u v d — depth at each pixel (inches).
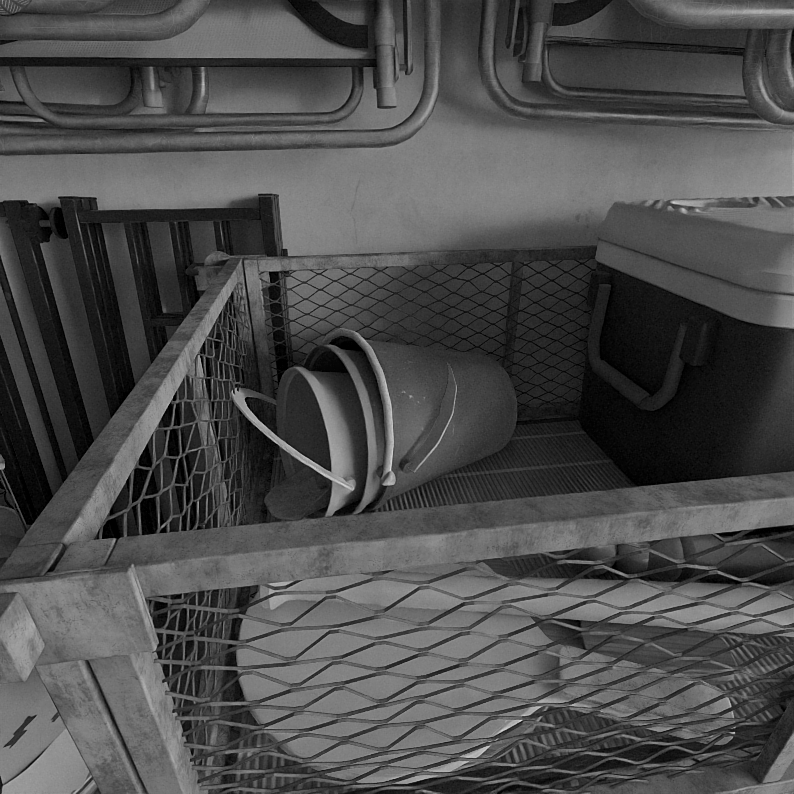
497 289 31.38
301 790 10.93
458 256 25.89
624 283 23.33
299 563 7.15
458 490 24.39
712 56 26.53
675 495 8.03
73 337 30.69
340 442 19.30
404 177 28.04
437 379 21.52
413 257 25.60
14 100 25.06
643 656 15.67
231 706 15.29
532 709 14.09
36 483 32.08
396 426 19.28
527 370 34.11
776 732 12.13
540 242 30.26
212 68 25.09
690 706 13.69
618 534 7.79
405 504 23.47
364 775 10.76
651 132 27.97
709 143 28.46
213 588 7.14
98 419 33.31
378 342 22.16
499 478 25.23
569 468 25.95
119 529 37.52
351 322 31.62
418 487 24.62
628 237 22.49
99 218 25.52
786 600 15.96
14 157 26.17
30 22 17.15
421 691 14.59
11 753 19.02
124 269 29.12
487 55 23.53
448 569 18.76
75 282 29.24
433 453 21.13
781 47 19.47
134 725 8.26
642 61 26.38
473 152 27.74
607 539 7.81
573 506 7.81
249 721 14.71
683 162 28.82
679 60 26.49
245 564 7.02
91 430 33.63
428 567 18.89
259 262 24.65
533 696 14.33
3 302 29.44
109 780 8.83
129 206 27.64
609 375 23.60
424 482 22.63
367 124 26.73
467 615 16.88
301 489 23.07
